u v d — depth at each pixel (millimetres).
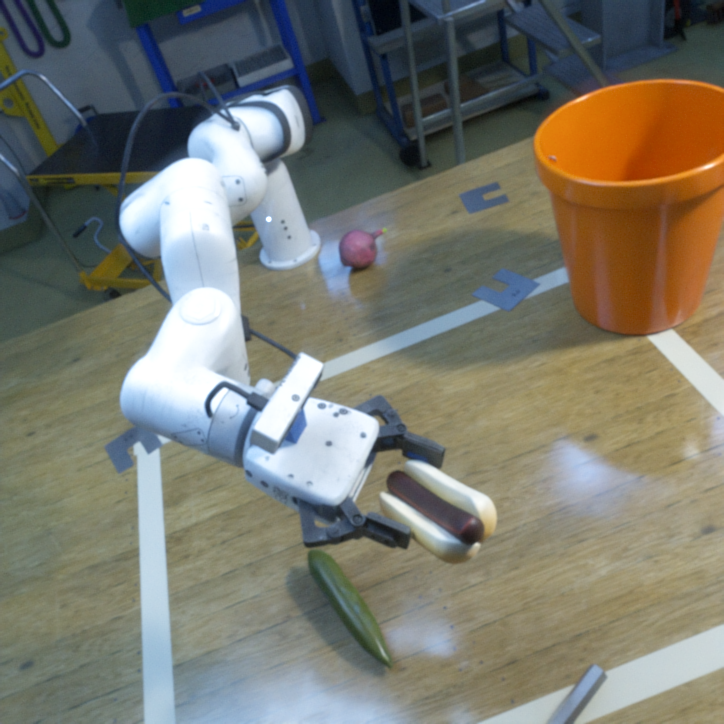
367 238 1280
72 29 3670
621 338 1035
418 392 1063
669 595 758
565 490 881
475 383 1046
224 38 3885
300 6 3884
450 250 1294
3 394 1336
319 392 1118
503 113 3306
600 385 983
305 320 1258
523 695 725
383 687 767
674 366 973
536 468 914
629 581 780
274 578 899
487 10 3048
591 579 792
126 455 1129
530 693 724
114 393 1251
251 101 1110
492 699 730
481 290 1188
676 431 899
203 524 990
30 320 3085
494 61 3590
